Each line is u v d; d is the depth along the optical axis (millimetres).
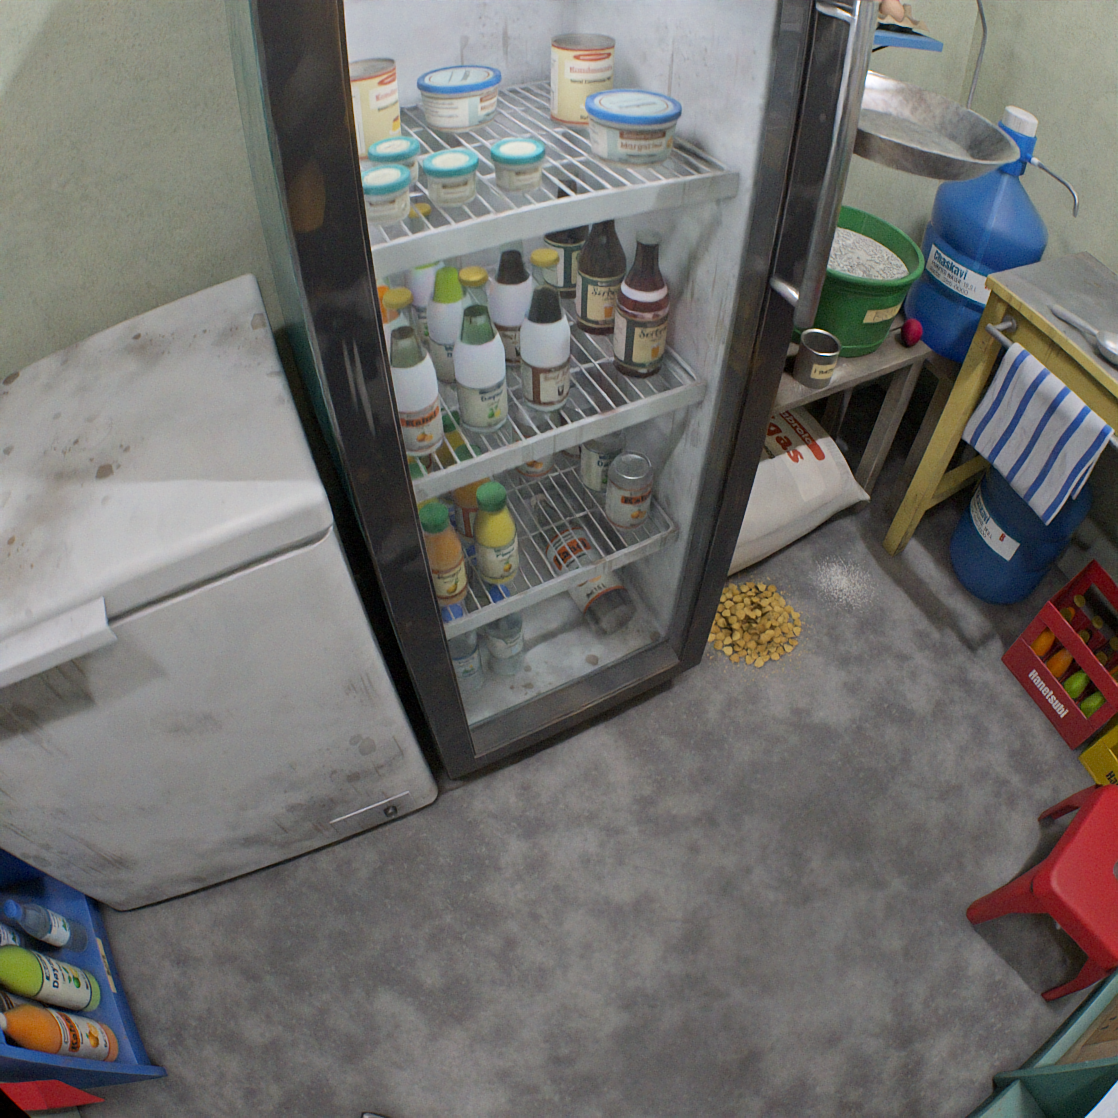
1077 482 1058
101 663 619
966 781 1295
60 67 608
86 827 784
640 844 1235
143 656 645
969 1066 891
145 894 996
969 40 1286
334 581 722
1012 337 1158
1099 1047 713
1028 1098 752
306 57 371
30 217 720
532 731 1210
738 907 1152
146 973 968
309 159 423
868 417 2002
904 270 1317
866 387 2091
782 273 728
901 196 1571
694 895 1170
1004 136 687
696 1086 927
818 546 1694
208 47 714
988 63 1283
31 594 537
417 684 926
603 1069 951
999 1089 834
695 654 1313
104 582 560
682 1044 982
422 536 744
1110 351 958
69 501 613
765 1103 896
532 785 1307
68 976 774
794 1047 966
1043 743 1338
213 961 1014
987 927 1082
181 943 1025
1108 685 1190
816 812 1271
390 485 668
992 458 1193
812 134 610
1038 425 1074
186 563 596
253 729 822
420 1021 994
